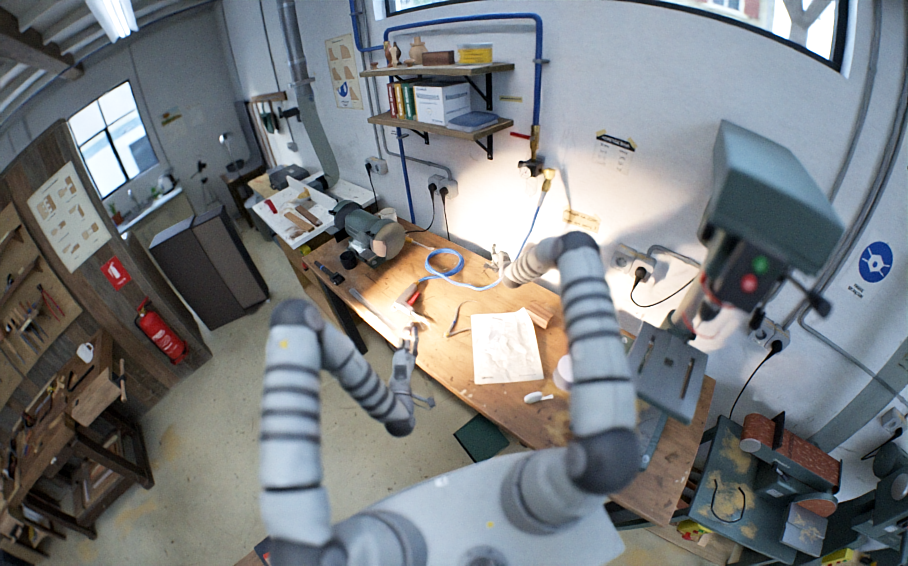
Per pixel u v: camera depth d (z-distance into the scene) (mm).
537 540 435
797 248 240
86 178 835
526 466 493
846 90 213
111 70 1398
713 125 531
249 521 1142
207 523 1069
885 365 298
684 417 503
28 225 532
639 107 642
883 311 296
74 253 871
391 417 653
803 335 555
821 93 274
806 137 359
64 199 725
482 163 1132
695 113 548
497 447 1513
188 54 2093
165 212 2414
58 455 532
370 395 612
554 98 790
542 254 686
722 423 832
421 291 1215
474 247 1465
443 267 1312
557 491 396
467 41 838
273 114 2102
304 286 2389
